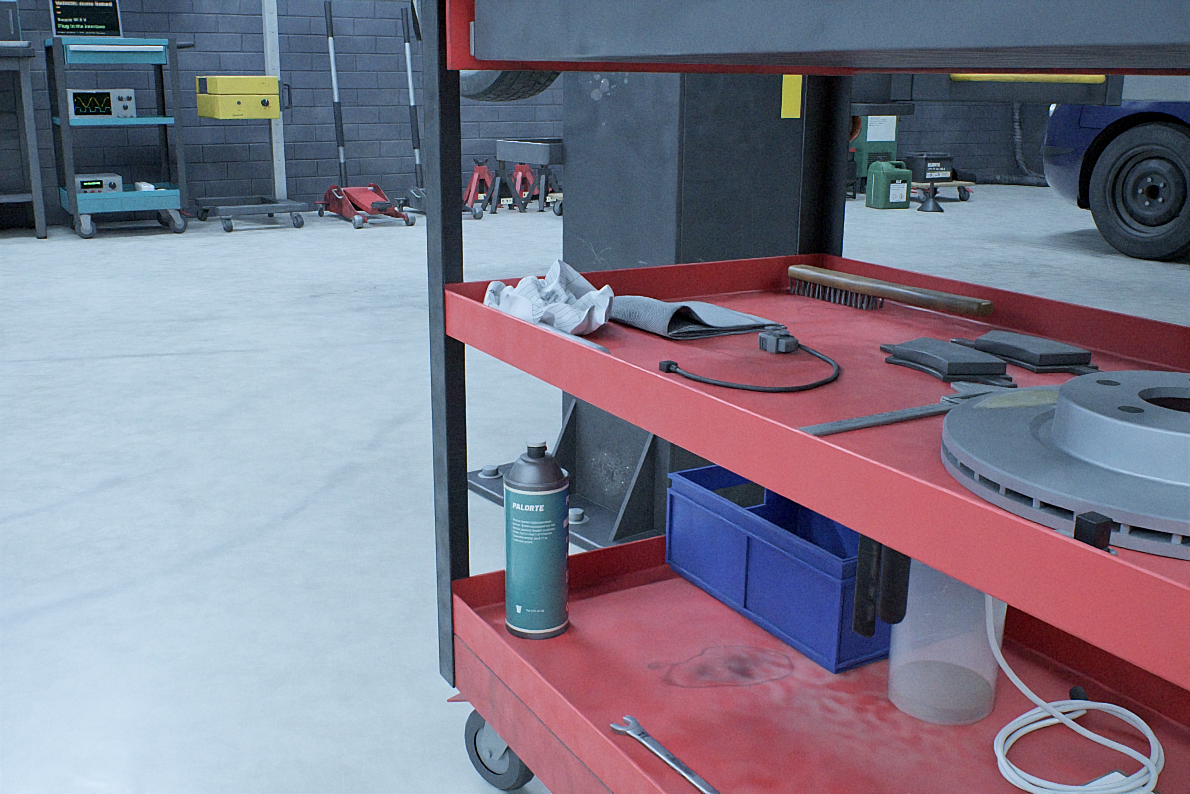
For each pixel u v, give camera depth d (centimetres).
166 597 174.3
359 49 673.8
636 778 90.7
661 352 104.8
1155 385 74.8
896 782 95.4
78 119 543.3
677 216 181.2
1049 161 568.4
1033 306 112.6
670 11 77.8
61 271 467.2
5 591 175.5
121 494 217.3
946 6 57.2
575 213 201.3
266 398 283.5
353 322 372.6
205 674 151.9
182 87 630.5
